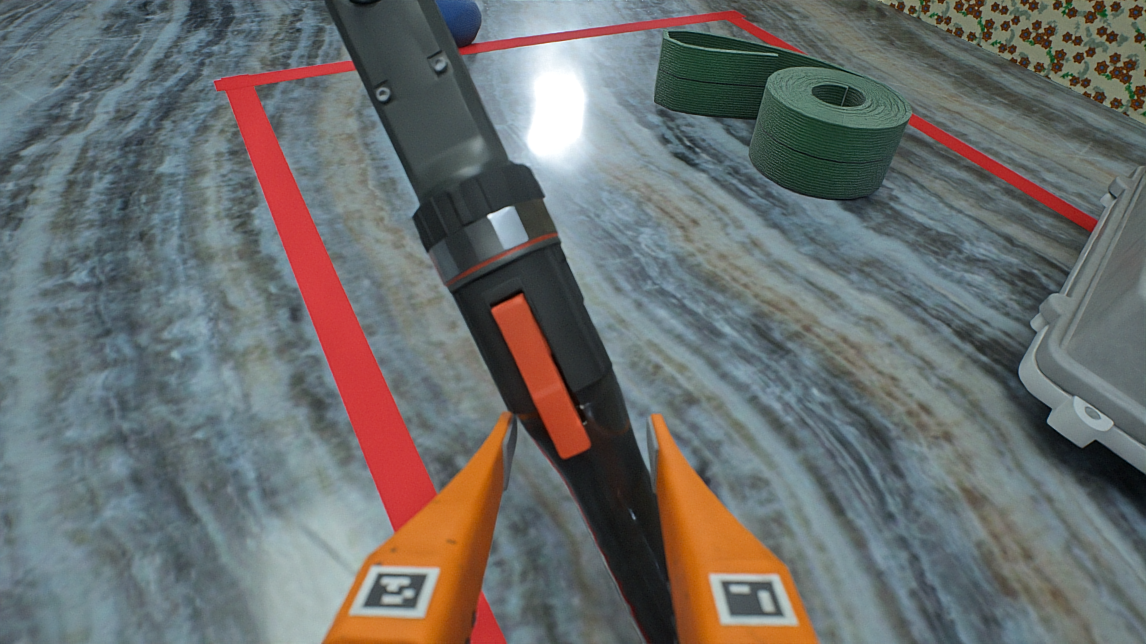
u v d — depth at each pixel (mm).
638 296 404
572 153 522
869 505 308
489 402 336
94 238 405
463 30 638
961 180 542
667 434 187
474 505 144
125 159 471
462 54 645
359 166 486
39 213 419
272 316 368
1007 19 752
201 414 316
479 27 654
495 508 167
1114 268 344
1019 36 746
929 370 377
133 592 253
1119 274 325
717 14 788
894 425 345
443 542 127
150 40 622
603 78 629
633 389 350
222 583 259
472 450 314
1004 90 693
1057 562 293
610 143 538
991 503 314
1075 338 312
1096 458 338
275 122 524
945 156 570
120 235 409
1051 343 313
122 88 548
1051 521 309
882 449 333
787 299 413
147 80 562
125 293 372
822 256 448
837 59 715
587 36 703
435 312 380
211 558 266
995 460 333
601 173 504
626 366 361
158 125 508
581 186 488
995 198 525
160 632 243
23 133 487
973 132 611
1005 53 765
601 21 741
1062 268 462
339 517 284
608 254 432
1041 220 506
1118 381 300
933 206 508
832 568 284
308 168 479
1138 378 293
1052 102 682
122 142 487
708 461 320
